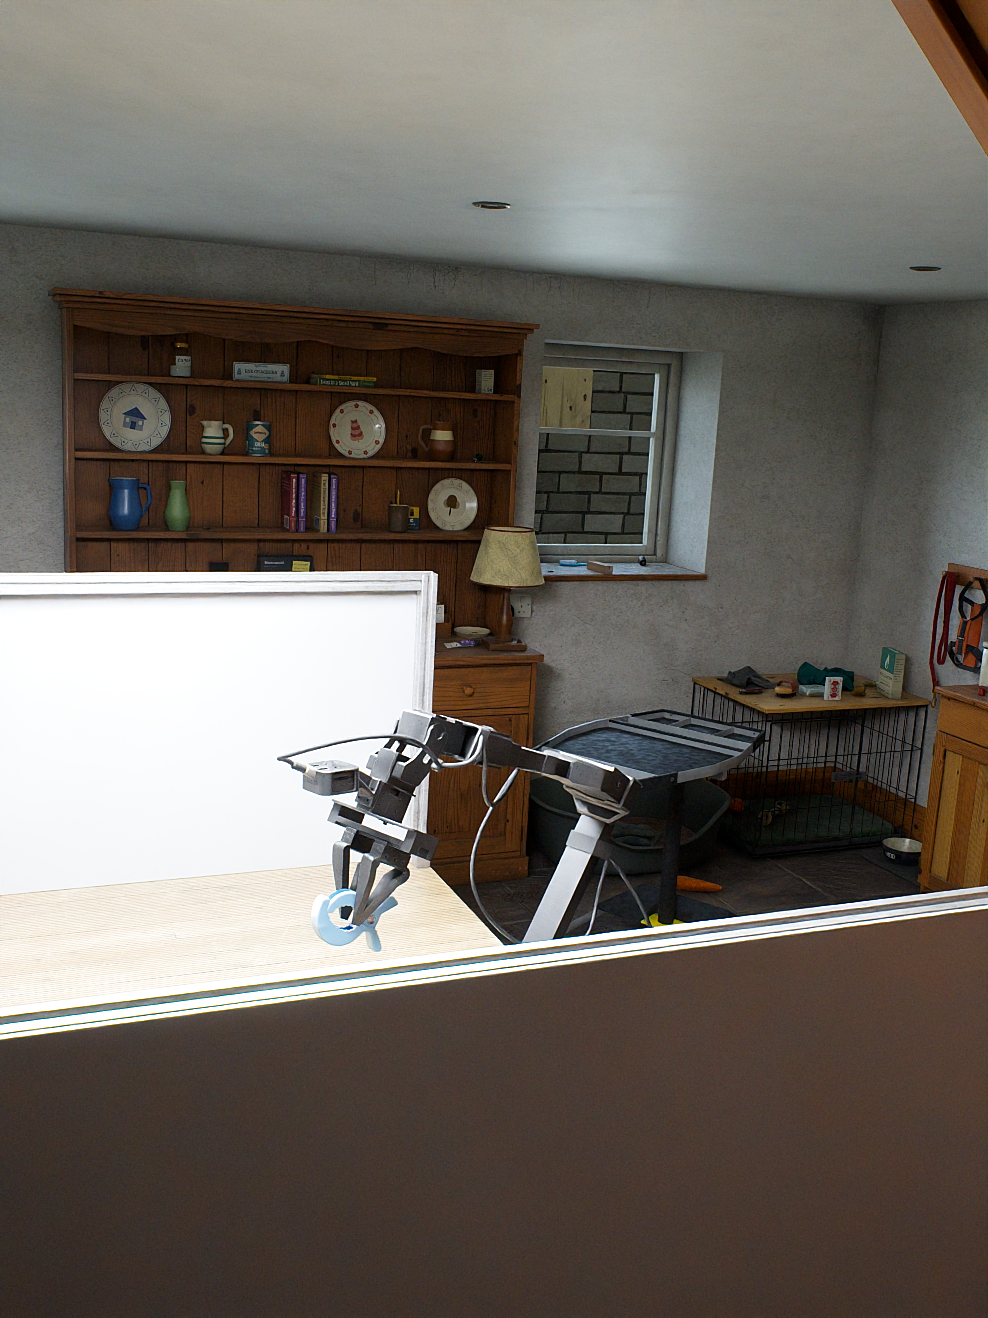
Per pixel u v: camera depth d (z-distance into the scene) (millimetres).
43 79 2011
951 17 470
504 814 4771
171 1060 693
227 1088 709
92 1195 692
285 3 1530
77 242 4253
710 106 1947
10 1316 688
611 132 2181
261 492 4617
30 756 2169
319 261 4564
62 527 4418
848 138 2125
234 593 2243
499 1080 776
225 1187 721
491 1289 806
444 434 4689
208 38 1710
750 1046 845
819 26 1505
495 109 2050
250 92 2023
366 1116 746
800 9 1444
